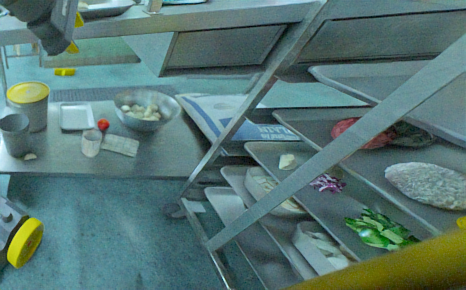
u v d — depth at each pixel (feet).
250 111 1.818
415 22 1.600
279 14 1.448
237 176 2.240
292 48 1.462
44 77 7.357
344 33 1.702
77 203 3.425
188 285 2.444
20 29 1.734
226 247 2.699
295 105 4.689
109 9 1.614
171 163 2.969
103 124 3.580
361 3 1.356
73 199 3.490
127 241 2.890
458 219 1.049
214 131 3.000
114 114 4.027
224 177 2.187
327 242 1.612
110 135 3.524
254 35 1.791
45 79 7.221
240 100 3.286
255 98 1.735
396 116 1.013
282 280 1.830
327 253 1.515
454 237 0.485
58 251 2.891
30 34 1.749
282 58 1.521
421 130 1.361
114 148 3.273
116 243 2.886
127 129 3.644
